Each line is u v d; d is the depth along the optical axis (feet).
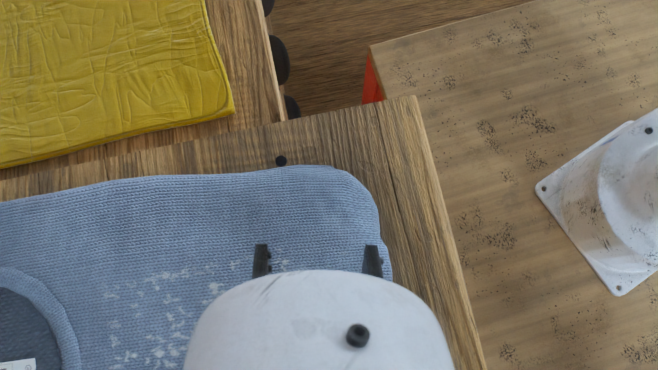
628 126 1.456
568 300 1.491
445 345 0.433
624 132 1.345
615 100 1.622
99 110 1.487
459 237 1.540
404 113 1.191
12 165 1.455
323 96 4.283
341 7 4.461
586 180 1.385
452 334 1.080
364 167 1.165
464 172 1.584
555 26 1.684
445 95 1.641
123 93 1.498
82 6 1.567
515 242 1.532
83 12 1.562
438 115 1.627
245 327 0.394
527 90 1.637
